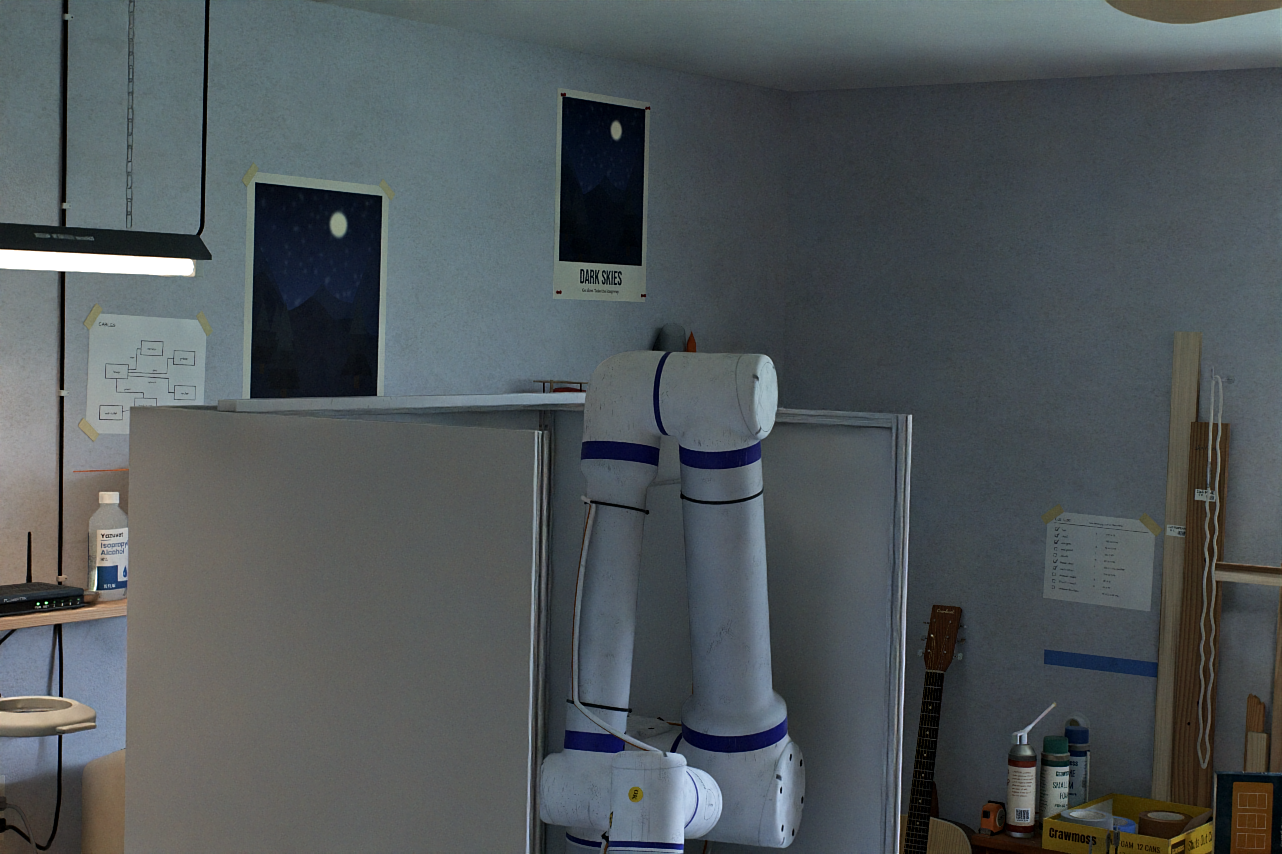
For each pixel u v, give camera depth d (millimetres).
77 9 3830
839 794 3332
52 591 3587
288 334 4286
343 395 4421
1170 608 5117
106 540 3720
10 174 3731
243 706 2787
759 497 3094
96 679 3937
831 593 3331
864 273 5628
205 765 2831
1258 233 5012
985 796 5462
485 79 4735
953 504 5494
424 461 2599
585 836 3254
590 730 3028
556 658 3643
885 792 3264
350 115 4400
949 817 5523
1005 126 5382
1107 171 5227
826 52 4907
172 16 4007
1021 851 4919
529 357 4905
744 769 3153
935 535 5526
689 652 3486
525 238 4873
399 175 4526
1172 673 5113
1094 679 5280
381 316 4501
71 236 3301
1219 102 5059
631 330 5216
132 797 2914
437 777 2601
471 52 4693
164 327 4026
